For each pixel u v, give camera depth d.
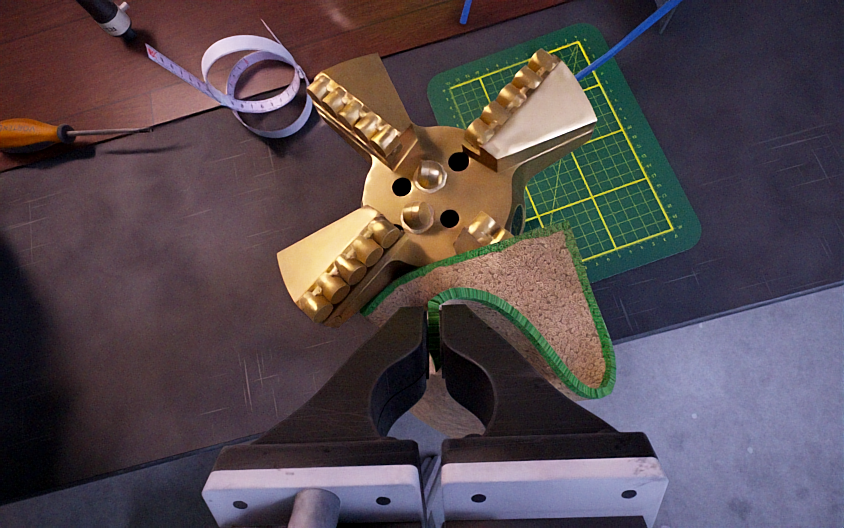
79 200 0.461
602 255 0.387
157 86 0.480
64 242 0.452
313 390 0.391
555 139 0.259
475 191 0.270
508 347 0.135
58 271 0.445
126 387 0.410
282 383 0.395
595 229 0.393
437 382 0.217
